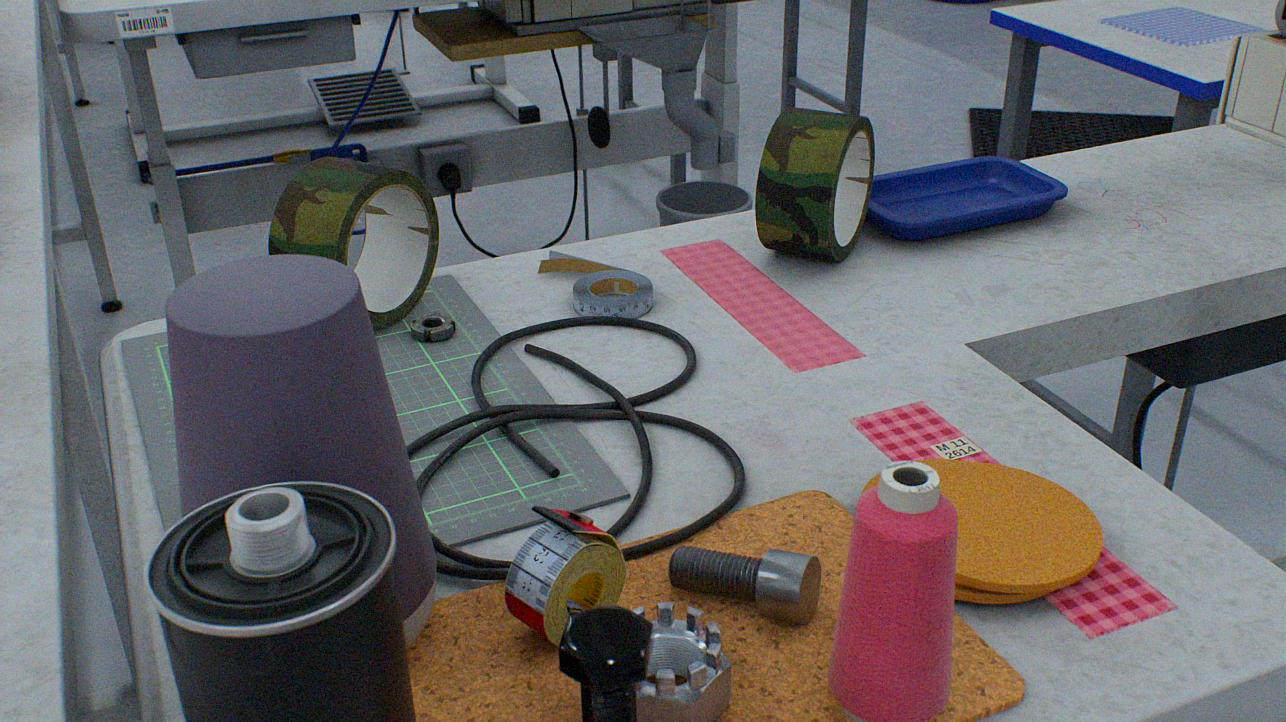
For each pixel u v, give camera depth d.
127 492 0.660
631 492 0.653
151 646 0.555
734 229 0.954
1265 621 0.559
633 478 0.664
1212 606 0.568
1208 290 0.861
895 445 0.685
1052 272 0.879
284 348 0.448
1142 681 0.527
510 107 3.630
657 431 0.704
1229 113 0.800
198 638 0.382
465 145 2.243
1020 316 0.821
